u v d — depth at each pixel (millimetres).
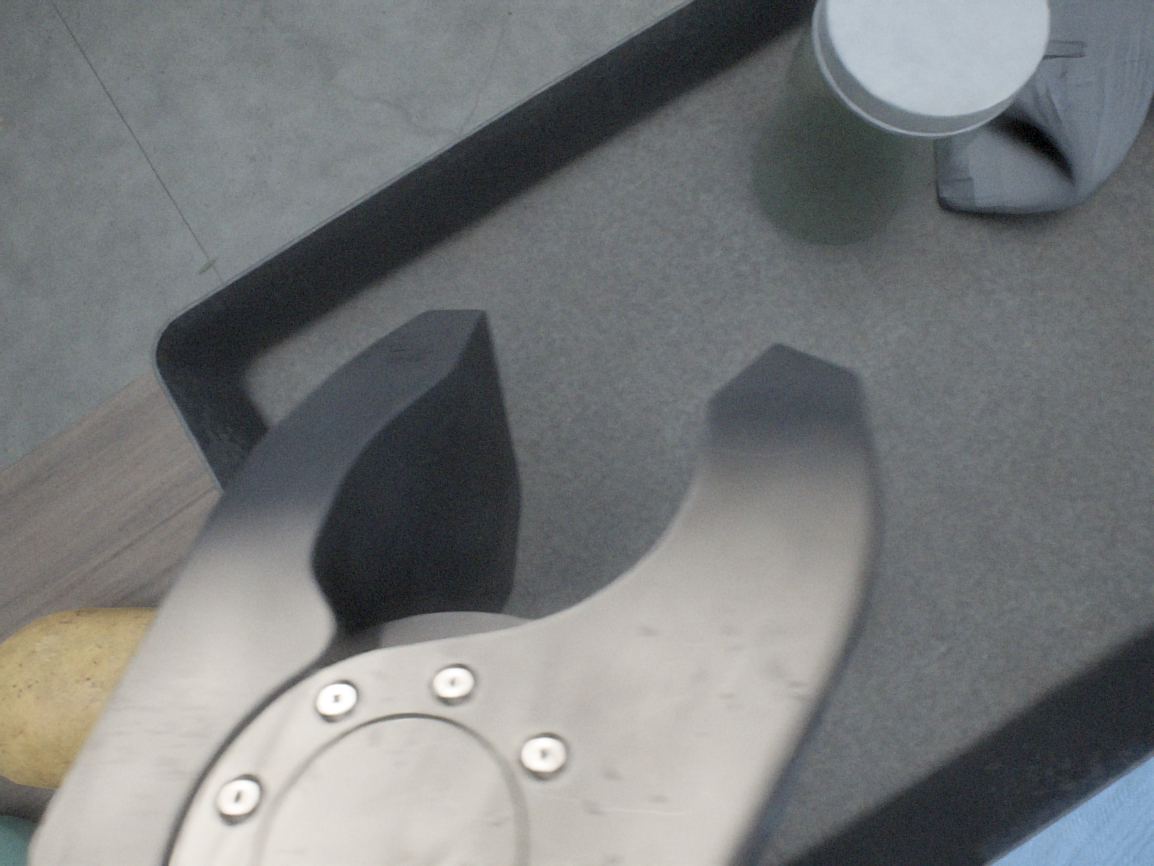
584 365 339
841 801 315
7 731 263
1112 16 280
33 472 348
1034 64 223
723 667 77
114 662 276
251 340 330
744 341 337
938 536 324
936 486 327
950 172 335
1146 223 334
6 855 290
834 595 83
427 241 338
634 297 341
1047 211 337
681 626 81
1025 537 323
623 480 333
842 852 300
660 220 344
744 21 323
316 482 101
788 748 72
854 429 108
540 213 347
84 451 348
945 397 330
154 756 75
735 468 99
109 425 349
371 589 113
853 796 315
